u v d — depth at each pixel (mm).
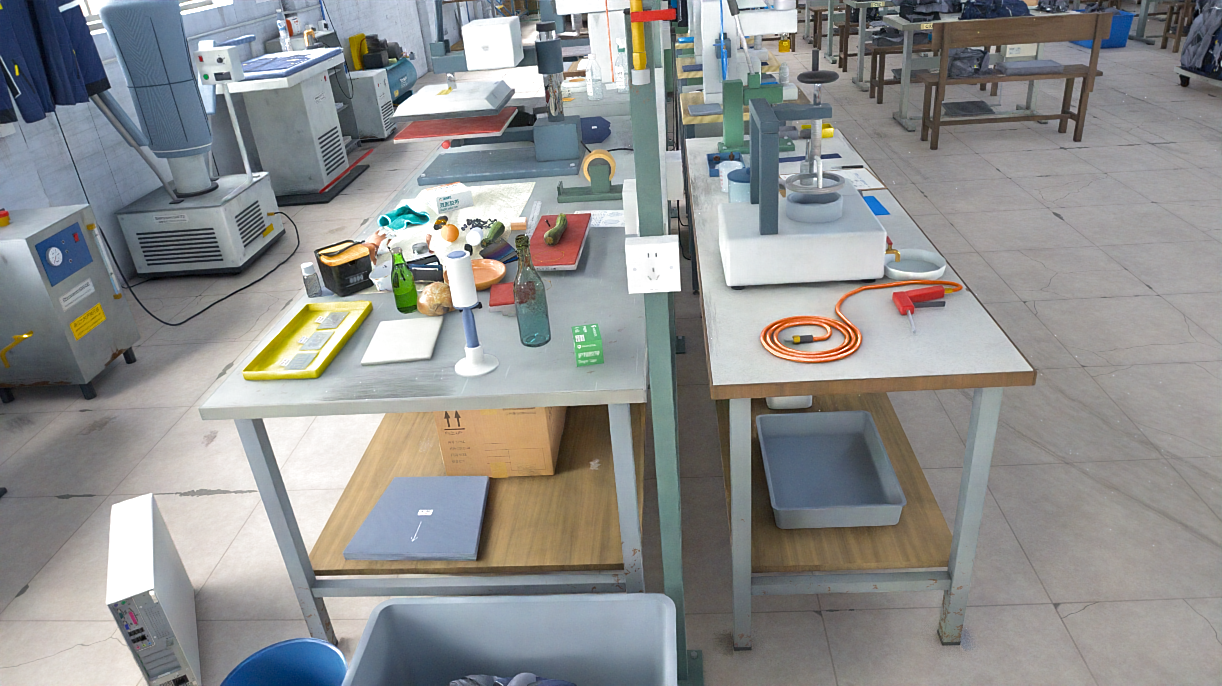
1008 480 2380
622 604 1666
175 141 4271
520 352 1727
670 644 1550
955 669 1818
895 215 2268
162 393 3296
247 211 4486
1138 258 3667
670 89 7601
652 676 1743
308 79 5460
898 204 2346
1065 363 2925
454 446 2161
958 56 5213
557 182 2824
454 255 1564
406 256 2296
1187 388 2716
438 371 1683
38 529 2552
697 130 3887
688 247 4233
